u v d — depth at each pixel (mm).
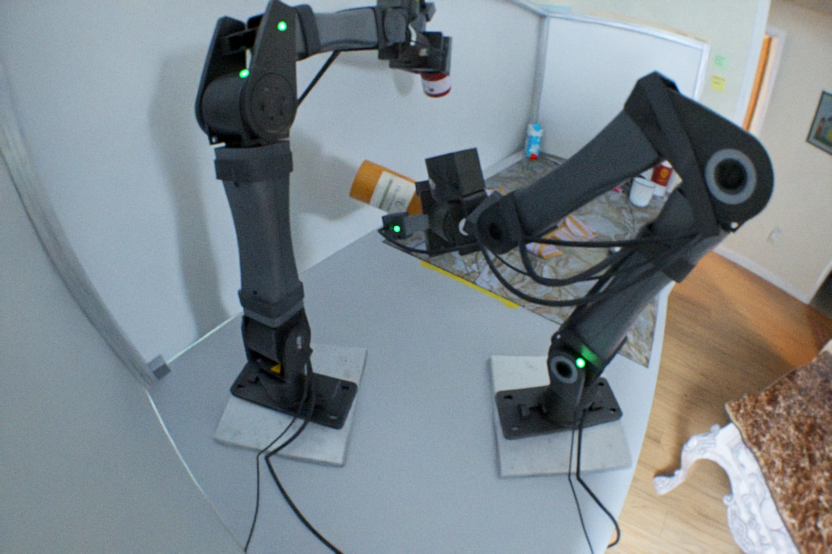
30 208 222
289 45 231
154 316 452
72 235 300
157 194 389
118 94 279
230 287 563
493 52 914
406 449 409
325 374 481
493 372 485
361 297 641
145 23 257
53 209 263
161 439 344
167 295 462
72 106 235
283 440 395
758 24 673
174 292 471
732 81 927
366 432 427
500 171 1185
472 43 811
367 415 448
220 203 482
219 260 523
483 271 701
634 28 865
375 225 837
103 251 348
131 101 299
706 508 839
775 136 1490
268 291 328
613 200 1034
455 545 311
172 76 328
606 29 956
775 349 1414
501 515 336
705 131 150
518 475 365
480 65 892
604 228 868
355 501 352
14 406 87
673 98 158
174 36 298
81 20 188
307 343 399
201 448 387
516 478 372
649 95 169
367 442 415
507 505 346
